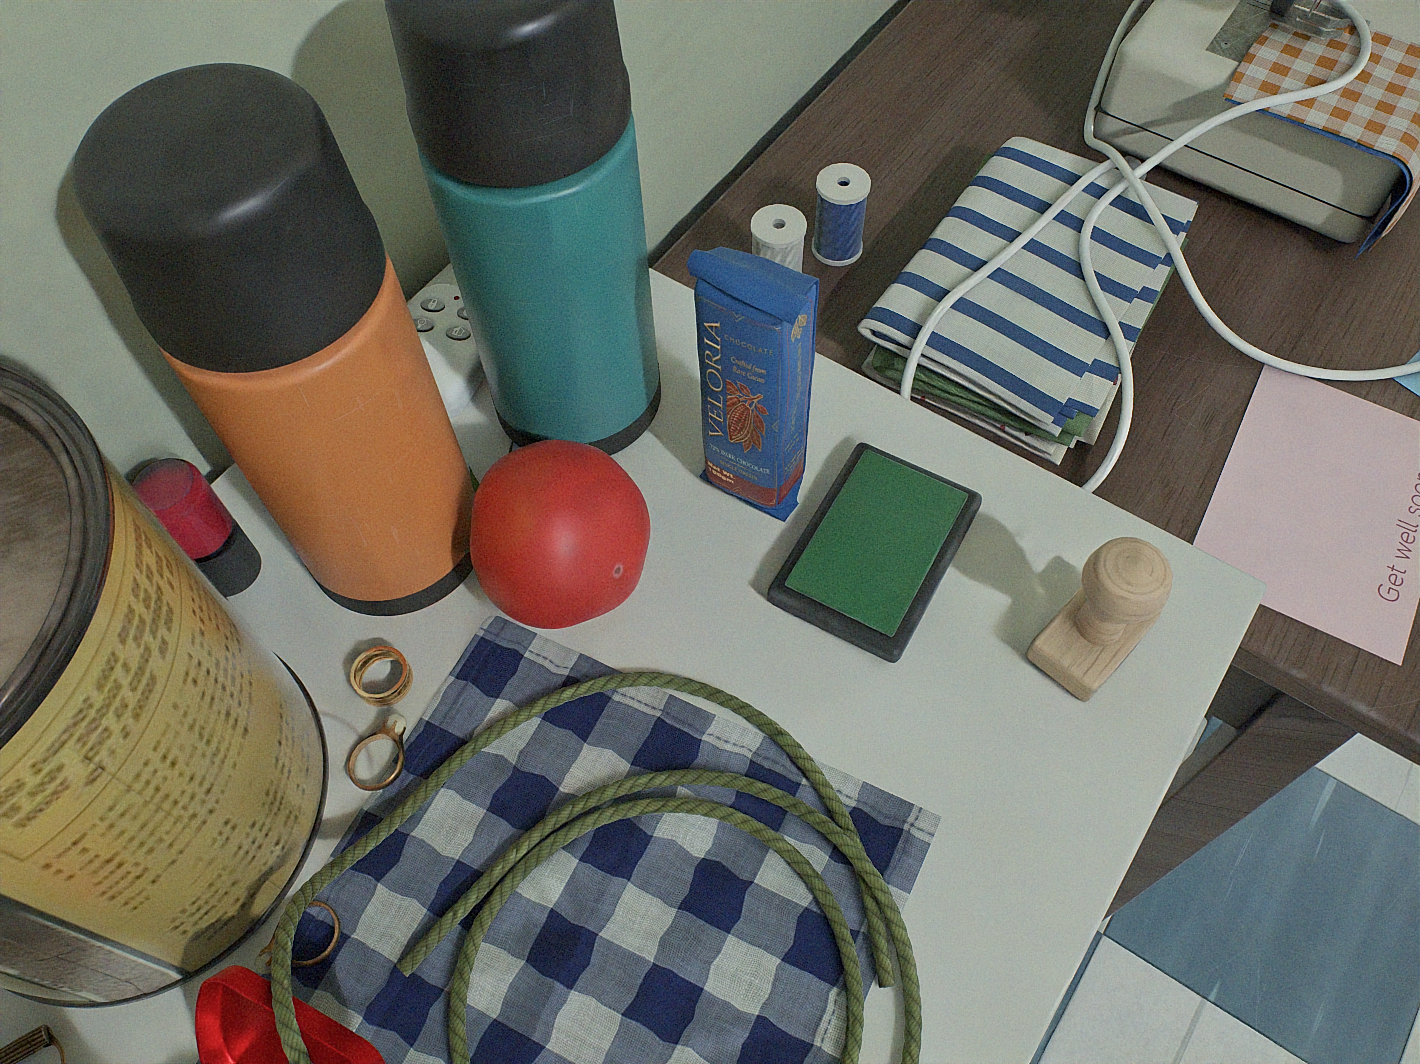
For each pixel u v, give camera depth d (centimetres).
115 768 25.4
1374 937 114.8
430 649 39.6
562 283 34.8
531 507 34.8
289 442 30.7
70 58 32.5
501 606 36.7
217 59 36.7
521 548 34.8
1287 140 61.1
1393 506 55.6
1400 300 62.6
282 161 25.1
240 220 24.7
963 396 56.8
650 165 63.3
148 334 39.8
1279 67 61.1
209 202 24.5
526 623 36.8
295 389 29.0
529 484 35.3
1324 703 51.5
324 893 35.1
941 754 37.2
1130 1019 111.4
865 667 38.9
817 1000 33.2
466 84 28.8
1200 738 126.7
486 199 32.0
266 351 27.6
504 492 35.4
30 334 35.8
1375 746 125.4
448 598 40.6
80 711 23.7
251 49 37.6
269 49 38.2
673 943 34.1
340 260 27.5
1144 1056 109.6
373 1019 33.2
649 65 58.2
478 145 30.3
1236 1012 111.5
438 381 44.0
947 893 34.9
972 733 37.5
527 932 34.4
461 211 32.8
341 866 33.5
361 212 28.4
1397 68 60.9
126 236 24.7
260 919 34.5
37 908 26.2
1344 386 59.6
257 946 34.5
